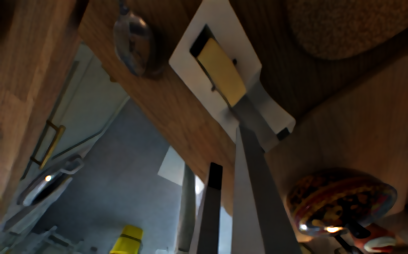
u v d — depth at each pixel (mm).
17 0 161
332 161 251
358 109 198
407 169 254
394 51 174
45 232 1951
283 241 57
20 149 287
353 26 155
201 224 123
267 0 154
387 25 154
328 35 160
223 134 249
